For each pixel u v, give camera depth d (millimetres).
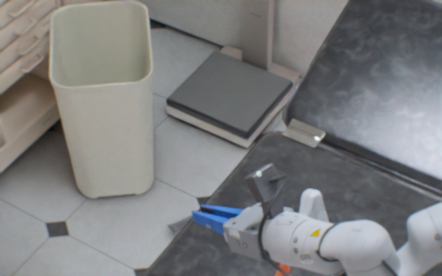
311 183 1971
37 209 2879
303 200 1349
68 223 2837
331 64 2150
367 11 2199
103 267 2716
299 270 1805
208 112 3056
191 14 3401
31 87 3140
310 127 2085
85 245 2775
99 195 2890
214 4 3303
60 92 2563
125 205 2887
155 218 2848
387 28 2164
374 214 1907
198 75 3189
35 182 2960
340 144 2064
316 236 1246
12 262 2731
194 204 2887
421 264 1178
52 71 2593
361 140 2048
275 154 2035
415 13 2170
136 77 2998
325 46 2183
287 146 2054
